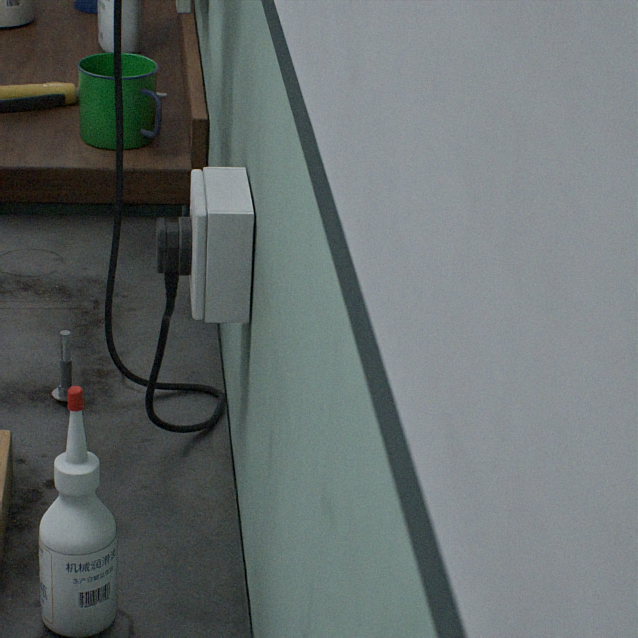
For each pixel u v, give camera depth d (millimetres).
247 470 1104
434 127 434
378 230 531
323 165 680
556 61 310
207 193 1057
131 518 1151
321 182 687
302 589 754
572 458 298
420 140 455
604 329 278
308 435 732
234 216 1030
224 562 1109
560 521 306
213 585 1084
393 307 500
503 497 353
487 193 370
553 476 311
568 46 302
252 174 1071
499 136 358
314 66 717
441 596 421
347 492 602
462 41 398
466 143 393
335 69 643
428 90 443
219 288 1054
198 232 1034
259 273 1010
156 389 1327
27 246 1573
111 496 1176
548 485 315
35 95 1798
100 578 1003
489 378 367
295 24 800
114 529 1005
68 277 1514
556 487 309
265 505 959
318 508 693
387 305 512
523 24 337
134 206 1711
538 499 323
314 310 711
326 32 673
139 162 1670
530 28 331
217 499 1181
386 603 510
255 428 1036
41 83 1886
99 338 1404
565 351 303
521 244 338
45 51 2002
